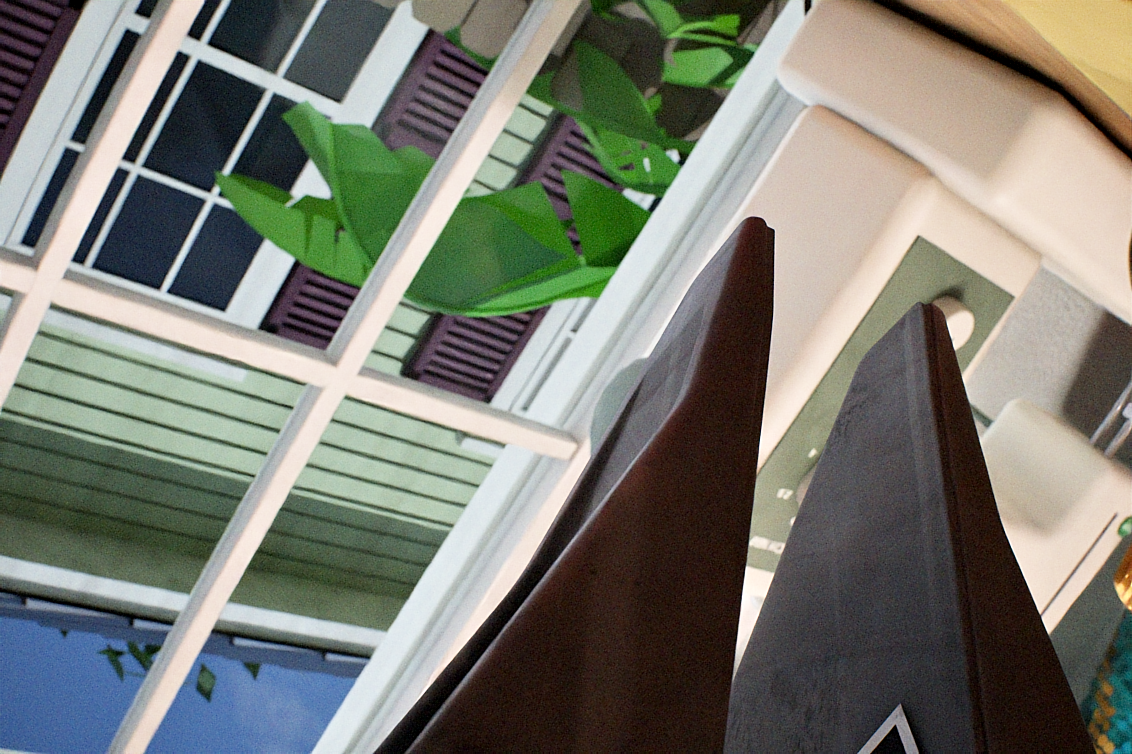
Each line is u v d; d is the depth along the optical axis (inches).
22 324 31.55
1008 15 18.46
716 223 41.18
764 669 5.44
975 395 47.77
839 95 24.36
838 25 24.82
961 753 4.07
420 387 39.38
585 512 5.22
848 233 23.34
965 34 22.83
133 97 29.98
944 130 22.35
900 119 23.13
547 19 34.23
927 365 5.14
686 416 4.30
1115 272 23.98
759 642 5.56
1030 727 4.15
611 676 3.55
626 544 3.85
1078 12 14.96
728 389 4.47
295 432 37.63
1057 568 31.84
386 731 46.32
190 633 39.35
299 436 37.52
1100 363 50.96
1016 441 33.01
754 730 5.32
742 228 5.14
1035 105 21.10
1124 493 31.61
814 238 23.89
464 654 5.22
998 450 33.28
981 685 4.18
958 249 23.54
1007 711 4.15
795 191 24.53
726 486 4.18
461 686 3.37
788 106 40.23
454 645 44.97
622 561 3.81
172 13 29.36
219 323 34.89
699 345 4.66
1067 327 48.48
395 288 36.44
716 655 3.75
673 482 4.09
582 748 3.37
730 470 4.24
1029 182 21.38
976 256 23.89
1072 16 15.44
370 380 37.71
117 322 32.94
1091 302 48.44
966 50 22.65
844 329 23.26
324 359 36.95
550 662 3.49
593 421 25.47
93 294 32.14
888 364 5.45
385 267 36.46
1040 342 48.09
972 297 24.38
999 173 21.34
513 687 3.39
